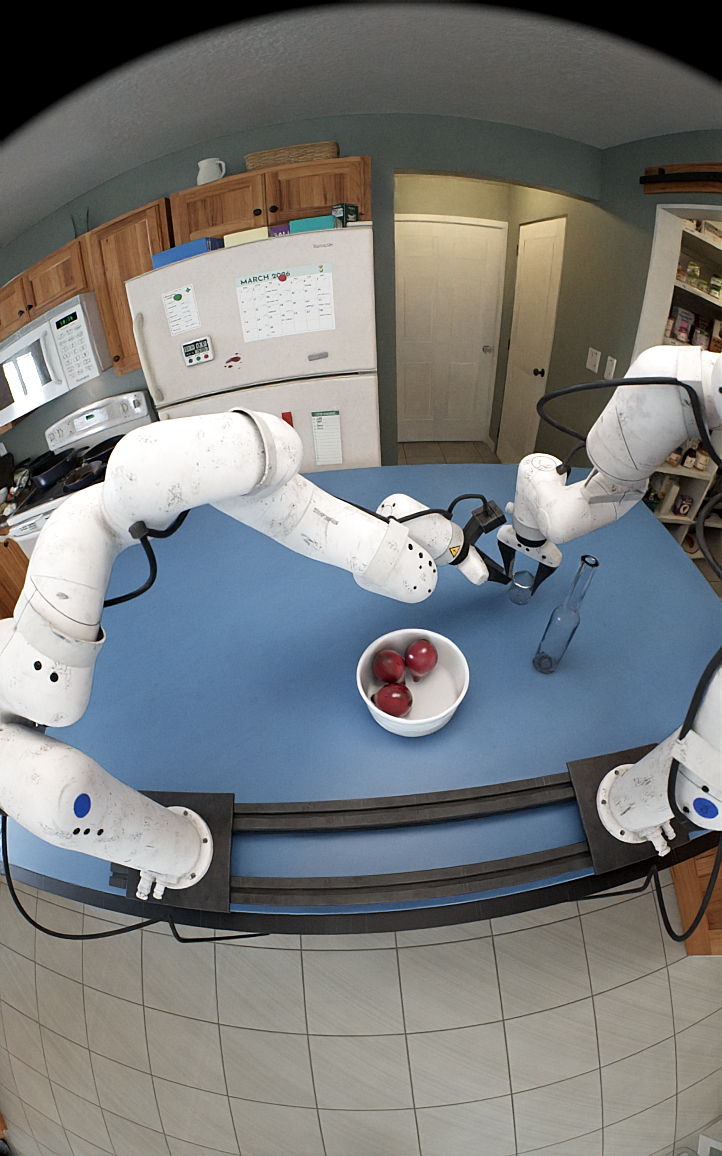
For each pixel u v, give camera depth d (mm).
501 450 3039
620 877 477
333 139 622
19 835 461
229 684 694
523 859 472
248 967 1009
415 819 512
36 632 226
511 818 546
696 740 239
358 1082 752
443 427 3240
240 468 301
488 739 629
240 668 717
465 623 783
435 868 503
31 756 226
